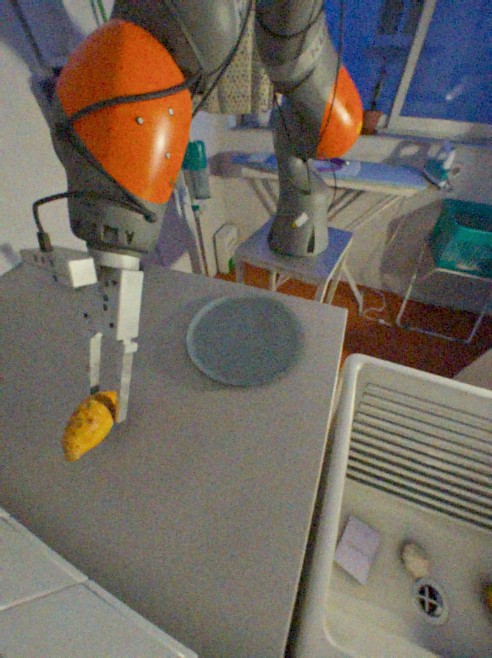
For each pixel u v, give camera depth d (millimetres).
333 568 453
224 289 574
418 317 1708
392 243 1615
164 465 332
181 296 563
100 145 195
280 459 332
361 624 355
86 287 282
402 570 445
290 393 396
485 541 453
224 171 1686
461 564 442
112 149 198
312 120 520
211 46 240
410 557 434
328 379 410
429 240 1424
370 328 1653
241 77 904
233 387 407
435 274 1648
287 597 241
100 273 268
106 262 251
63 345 481
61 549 270
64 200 779
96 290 275
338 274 1065
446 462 452
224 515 292
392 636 356
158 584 250
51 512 295
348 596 425
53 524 287
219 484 315
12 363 455
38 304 570
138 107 191
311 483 311
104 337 490
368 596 423
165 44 232
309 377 414
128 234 242
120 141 197
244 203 1817
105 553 268
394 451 488
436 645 370
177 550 270
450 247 1156
